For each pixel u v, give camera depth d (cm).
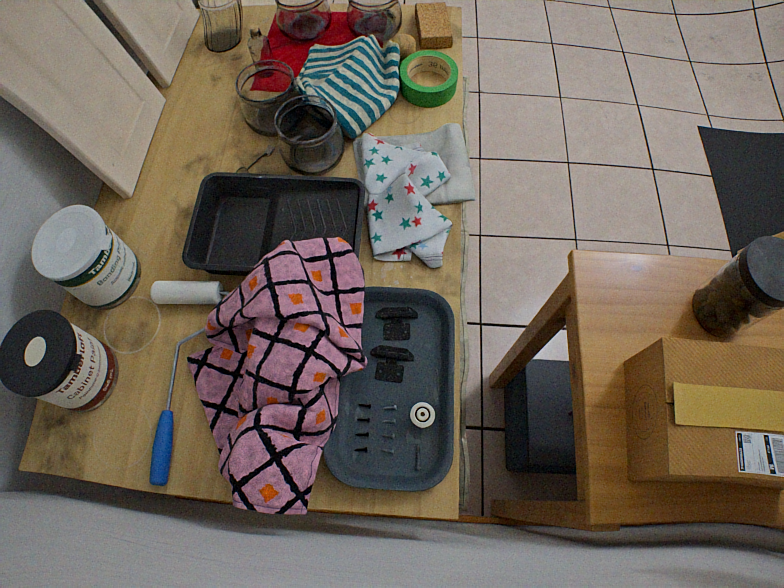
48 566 23.2
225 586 24.1
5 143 62.3
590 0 207.1
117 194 80.2
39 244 62.5
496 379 131.1
